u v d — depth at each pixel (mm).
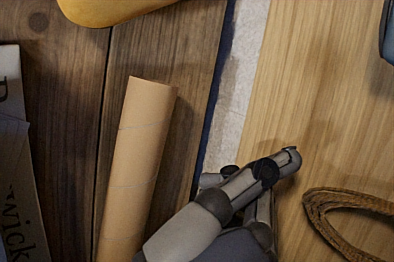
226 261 129
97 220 287
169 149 310
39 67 211
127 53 249
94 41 229
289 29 240
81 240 284
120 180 249
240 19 312
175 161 320
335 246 170
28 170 223
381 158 181
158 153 253
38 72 212
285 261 247
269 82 260
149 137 241
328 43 211
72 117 240
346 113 202
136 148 241
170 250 129
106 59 241
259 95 271
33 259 250
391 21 136
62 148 243
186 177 338
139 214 261
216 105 351
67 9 175
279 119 253
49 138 234
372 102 185
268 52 260
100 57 236
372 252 184
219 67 343
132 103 235
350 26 195
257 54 294
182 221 138
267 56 261
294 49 237
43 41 206
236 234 139
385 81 177
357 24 190
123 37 242
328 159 214
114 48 241
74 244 280
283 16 244
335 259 208
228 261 129
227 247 133
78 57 226
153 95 231
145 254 132
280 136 252
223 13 291
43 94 219
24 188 226
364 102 190
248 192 152
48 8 199
